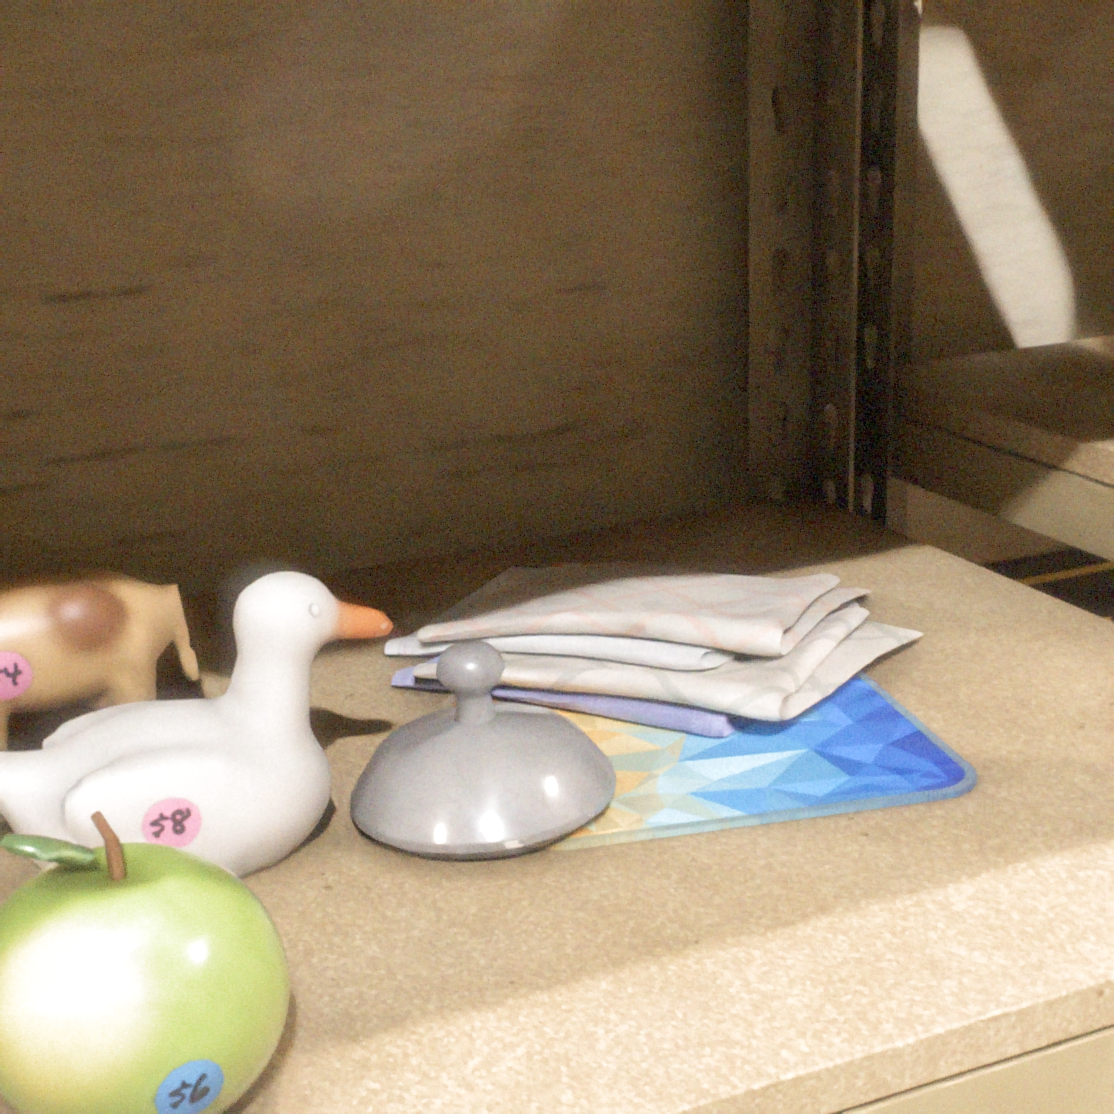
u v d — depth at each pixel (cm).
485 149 93.8
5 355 86.6
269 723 61.4
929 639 80.6
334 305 92.6
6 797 59.3
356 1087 50.4
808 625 77.4
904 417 102.8
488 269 95.5
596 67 95.2
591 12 94.4
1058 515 88.3
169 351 89.7
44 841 47.0
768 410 99.4
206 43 86.9
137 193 87.2
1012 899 59.2
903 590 86.5
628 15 95.2
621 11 95.0
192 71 86.9
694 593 81.4
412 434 96.0
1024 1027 53.7
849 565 90.1
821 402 99.5
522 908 59.4
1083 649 79.0
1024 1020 53.6
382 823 62.6
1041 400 93.6
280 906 59.9
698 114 98.2
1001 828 63.8
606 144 96.5
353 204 91.7
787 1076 50.5
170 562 92.3
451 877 61.5
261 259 90.5
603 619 75.6
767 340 98.4
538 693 73.6
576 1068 51.0
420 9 90.7
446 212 93.8
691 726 70.7
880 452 99.5
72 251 86.7
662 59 96.6
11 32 83.2
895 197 95.2
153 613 67.3
